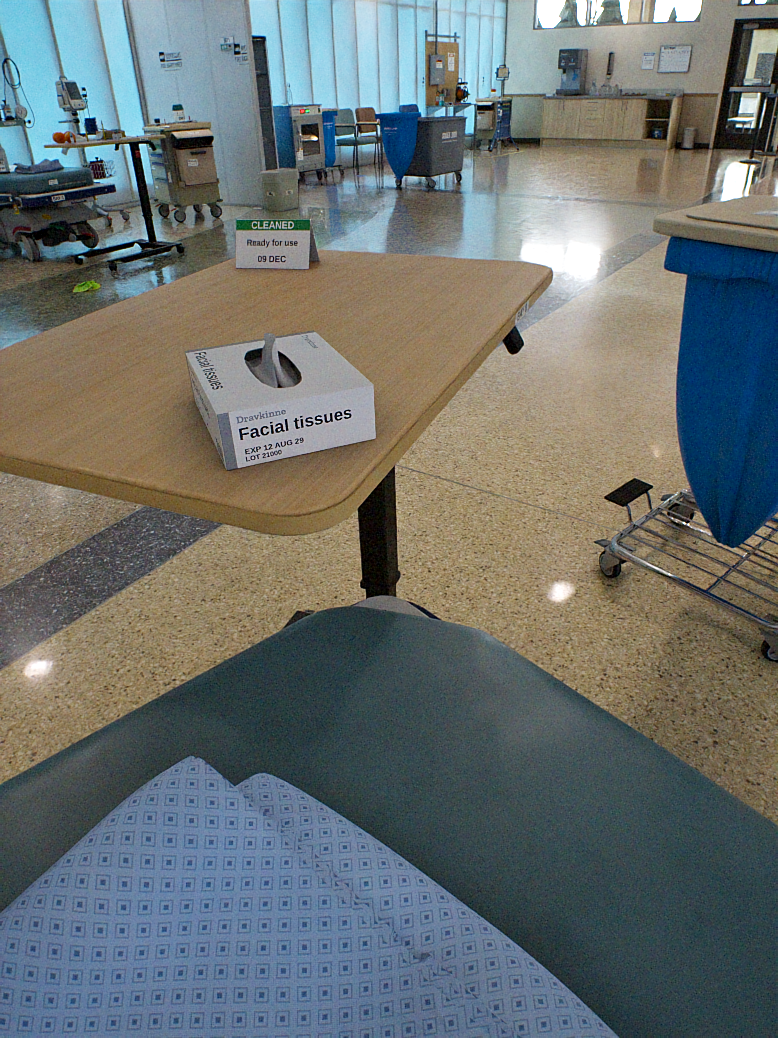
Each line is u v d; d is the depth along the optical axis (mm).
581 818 410
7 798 432
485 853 393
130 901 311
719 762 1293
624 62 12798
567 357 3187
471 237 5693
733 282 1265
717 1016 317
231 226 6543
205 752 460
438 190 8276
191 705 496
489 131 13409
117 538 2012
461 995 293
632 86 12921
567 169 9967
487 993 297
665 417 2605
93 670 1554
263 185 7179
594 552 1882
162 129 6342
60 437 552
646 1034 312
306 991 301
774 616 1485
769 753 1305
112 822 335
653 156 11534
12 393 639
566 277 4467
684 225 1242
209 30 6794
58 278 4950
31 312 4182
